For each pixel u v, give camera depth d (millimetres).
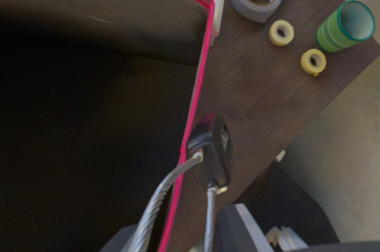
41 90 387
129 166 392
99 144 389
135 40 341
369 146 1299
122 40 349
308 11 590
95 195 376
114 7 258
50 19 308
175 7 238
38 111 382
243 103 484
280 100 512
